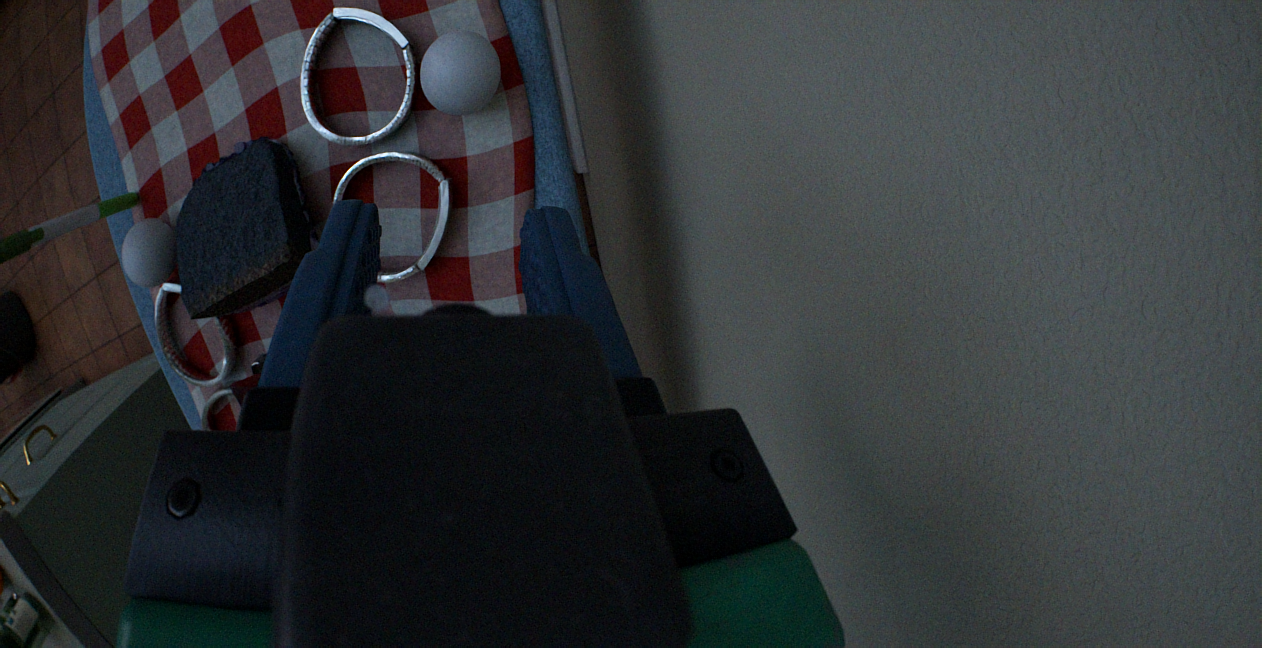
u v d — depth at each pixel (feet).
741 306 0.812
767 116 0.538
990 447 0.292
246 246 0.649
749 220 0.685
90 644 0.942
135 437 1.717
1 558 0.637
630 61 1.148
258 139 0.663
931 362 0.353
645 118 1.156
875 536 0.492
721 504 0.172
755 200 0.645
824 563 0.657
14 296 2.258
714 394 1.142
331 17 0.618
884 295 0.403
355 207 0.291
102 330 2.900
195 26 0.564
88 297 2.733
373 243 0.310
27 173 1.978
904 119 0.312
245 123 0.679
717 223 0.831
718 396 1.108
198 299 0.653
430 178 0.816
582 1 1.632
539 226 0.334
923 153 0.303
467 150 0.811
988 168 0.244
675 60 0.807
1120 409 0.170
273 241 0.657
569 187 0.889
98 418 1.683
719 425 0.202
